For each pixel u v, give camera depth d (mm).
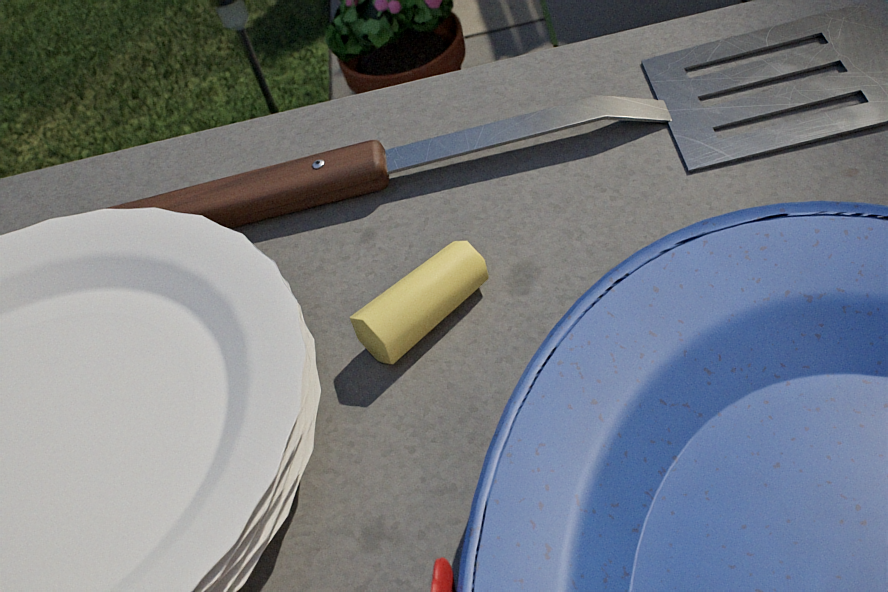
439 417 361
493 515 301
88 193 503
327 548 335
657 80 463
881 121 411
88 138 2229
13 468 365
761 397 329
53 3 2727
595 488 307
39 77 2465
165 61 2386
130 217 428
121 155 520
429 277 380
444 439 354
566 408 324
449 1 1720
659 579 294
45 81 2445
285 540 340
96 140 2210
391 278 415
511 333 381
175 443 356
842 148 410
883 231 343
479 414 358
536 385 330
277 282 379
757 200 400
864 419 315
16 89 2449
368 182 443
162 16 2542
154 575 307
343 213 450
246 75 2265
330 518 342
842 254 343
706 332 337
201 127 2143
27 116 2350
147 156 514
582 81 478
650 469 316
